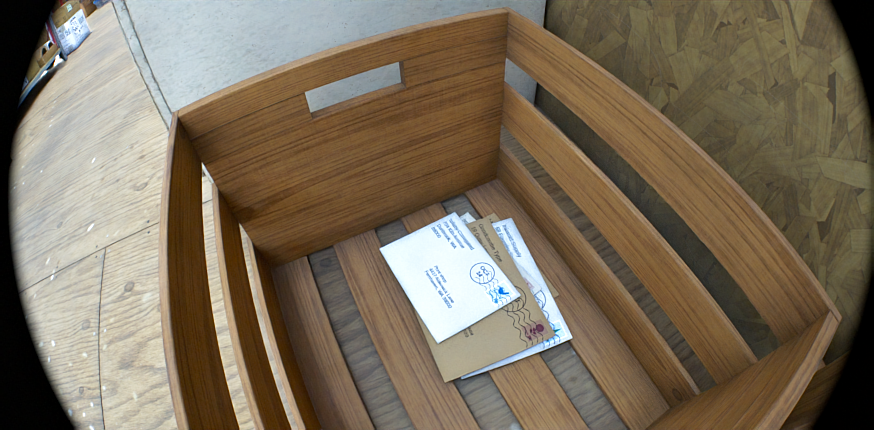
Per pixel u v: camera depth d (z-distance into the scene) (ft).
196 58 1.243
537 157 1.469
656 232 1.012
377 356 1.369
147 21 1.019
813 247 0.826
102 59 3.986
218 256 1.007
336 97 1.698
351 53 1.101
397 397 1.263
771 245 0.615
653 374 1.173
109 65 3.695
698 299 0.888
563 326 1.377
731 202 0.705
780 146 0.892
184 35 1.150
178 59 1.202
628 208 1.077
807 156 0.791
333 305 1.511
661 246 0.986
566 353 1.343
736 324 1.254
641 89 1.457
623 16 1.371
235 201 1.258
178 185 0.814
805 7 0.604
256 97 1.044
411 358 1.338
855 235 0.639
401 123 1.387
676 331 1.345
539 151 1.439
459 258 1.570
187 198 0.855
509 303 1.439
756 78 0.901
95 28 5.973
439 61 1.270
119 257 1.650
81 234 1.759
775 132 0.896
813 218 0.812
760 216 0.633
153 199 1.935
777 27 0.739
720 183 0.723
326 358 1.335
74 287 1.491
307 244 1.592
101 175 2.133
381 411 1.228
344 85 1.672
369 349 1.388
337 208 1.532
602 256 1.612
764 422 0.367
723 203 0.730
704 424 0.611
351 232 1.672
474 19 1.206
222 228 1.091
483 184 1.873
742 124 1.026
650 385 1.191
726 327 0.797
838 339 0.709
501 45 1.334
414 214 1.770
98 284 1.523
